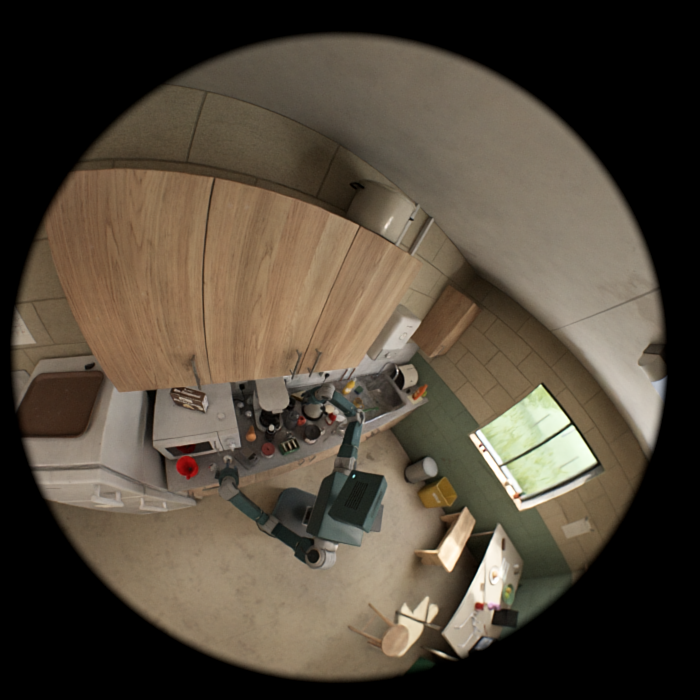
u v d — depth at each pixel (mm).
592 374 703
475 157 210
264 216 332
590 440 679
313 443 1223
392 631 480
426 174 410
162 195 186
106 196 113
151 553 567
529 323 1209
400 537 1501
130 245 208
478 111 96
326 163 473
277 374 797
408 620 704
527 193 200
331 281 569
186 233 269
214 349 532
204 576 657
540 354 1142
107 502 229
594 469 613
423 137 236
